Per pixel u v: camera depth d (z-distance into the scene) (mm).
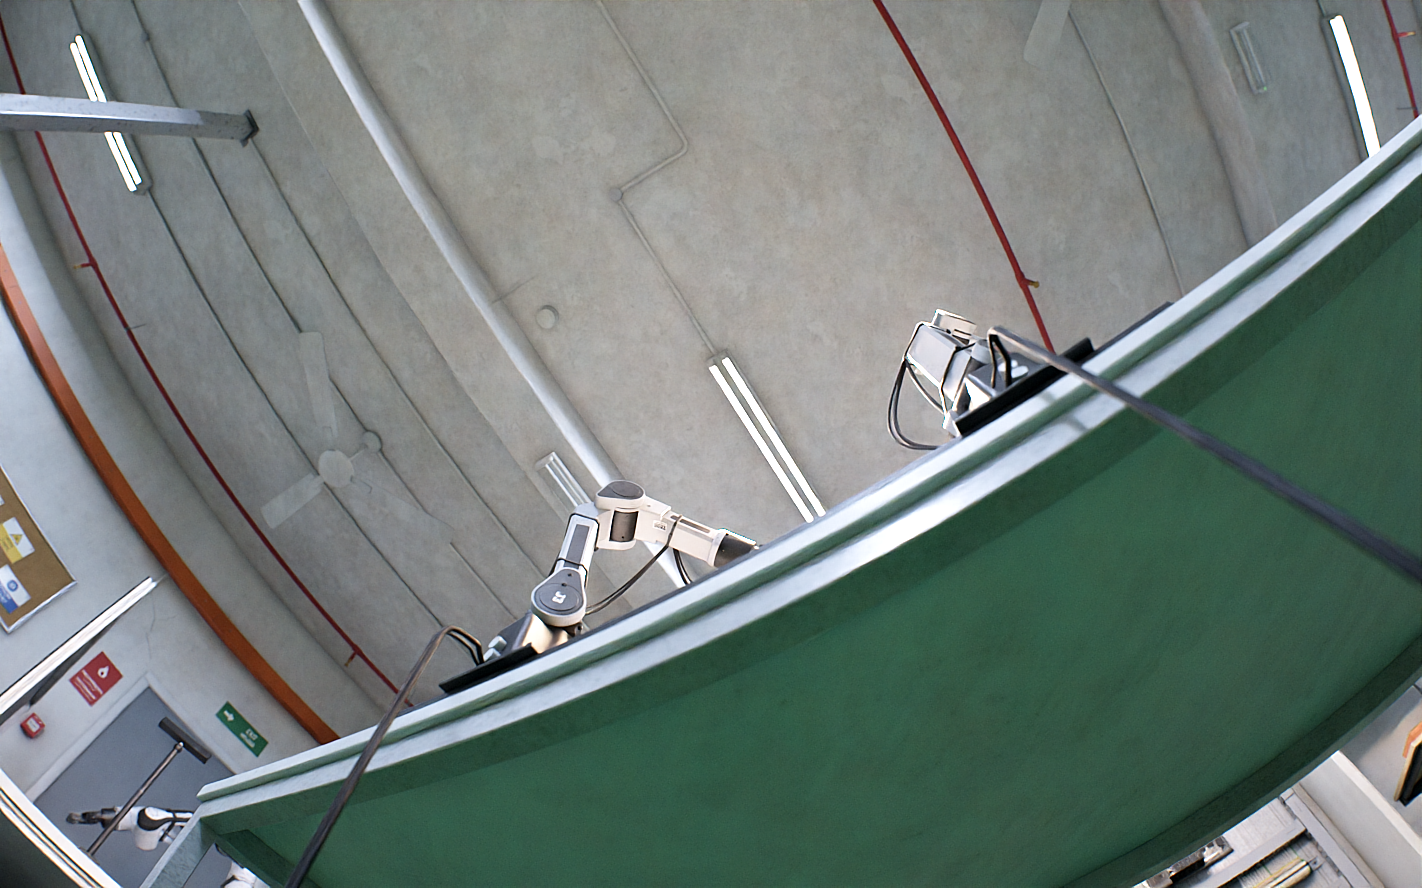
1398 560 107
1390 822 742
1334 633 460
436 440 2941
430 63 2462
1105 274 2775
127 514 2487
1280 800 1209
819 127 2588
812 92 2545
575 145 2591
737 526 3109
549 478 2683
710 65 2508
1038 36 2138
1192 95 2517
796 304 2802
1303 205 2393
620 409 2927
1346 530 127
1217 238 2721
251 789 490
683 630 405
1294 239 345
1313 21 2360
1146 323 382
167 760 997
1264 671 465
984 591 415
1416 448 400
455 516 3084
